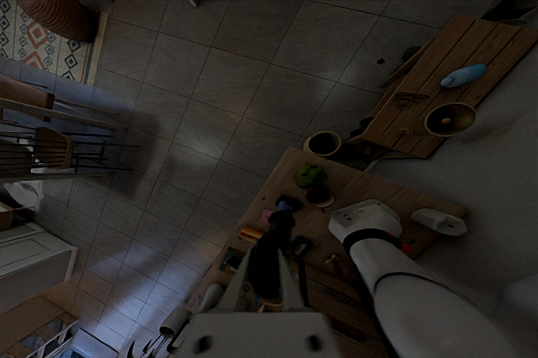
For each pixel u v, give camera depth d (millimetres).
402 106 611
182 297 1698
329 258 477
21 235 1819
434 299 130
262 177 1253
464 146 520
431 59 567
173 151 1382
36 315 2102
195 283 1619
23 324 1991
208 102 1233
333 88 1035
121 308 1963
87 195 1716
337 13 957
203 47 1163
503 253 305
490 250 323
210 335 65
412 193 406
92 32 1328
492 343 100
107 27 1293
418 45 905
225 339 64
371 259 259
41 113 953
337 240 471
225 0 1074
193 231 1500
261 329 68
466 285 323
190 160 1363
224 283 595
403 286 151
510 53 522
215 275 597
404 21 899
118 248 1769
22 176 1044
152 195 1524
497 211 349
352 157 1088
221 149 1283
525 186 334
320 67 1028
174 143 1365
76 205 1784
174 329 1417
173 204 1490
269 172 1233
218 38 1129
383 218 362
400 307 135
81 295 2096
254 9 1047
